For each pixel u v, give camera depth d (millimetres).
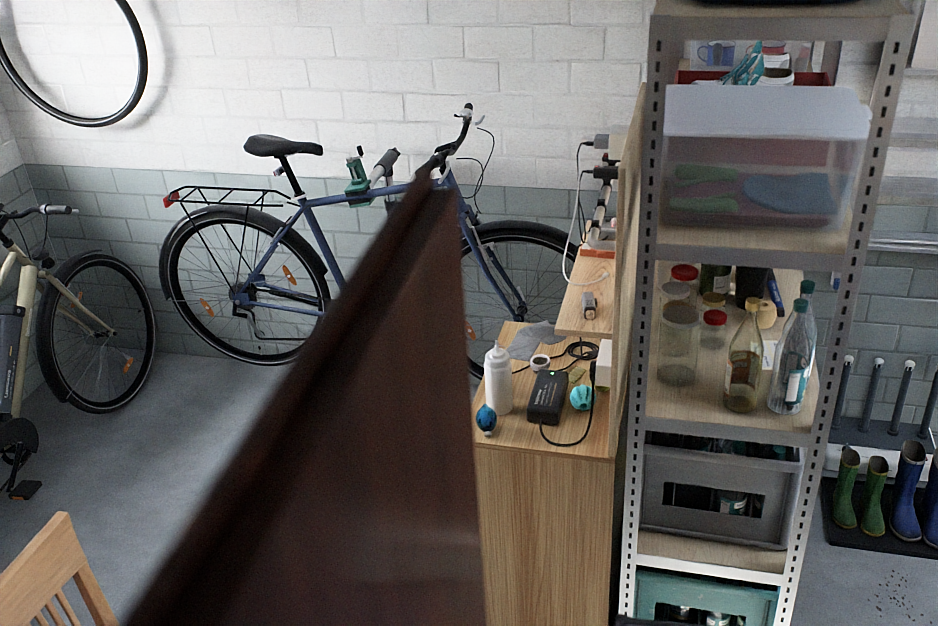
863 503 3098
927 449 3232
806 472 2013
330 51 3237
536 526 2364
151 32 3380
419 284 699
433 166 2628
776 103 1841
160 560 417
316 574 515
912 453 3050
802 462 2107
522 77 3108
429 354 745
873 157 1606
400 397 666
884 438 3298
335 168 3492
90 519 3309
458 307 844
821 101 1835
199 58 3387
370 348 588
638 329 1924
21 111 3731
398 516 682
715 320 2216
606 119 3110
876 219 3059
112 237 3971
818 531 3043
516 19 3005
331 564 539
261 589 441
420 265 698
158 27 3360
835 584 2845
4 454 3215
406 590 720
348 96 3314
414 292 686
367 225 3596
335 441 532
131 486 3454
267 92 3390
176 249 3350
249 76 3375
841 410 3318
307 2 3161
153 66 3456
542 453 2217
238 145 3551
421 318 712
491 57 3097
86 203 3905
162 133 3610
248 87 3401
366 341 594
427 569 788
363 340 595
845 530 3034
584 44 2992
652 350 2273
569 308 2085
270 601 452
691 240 1807
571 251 2921
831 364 1851
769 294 2475
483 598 1089
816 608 2770
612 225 2394
